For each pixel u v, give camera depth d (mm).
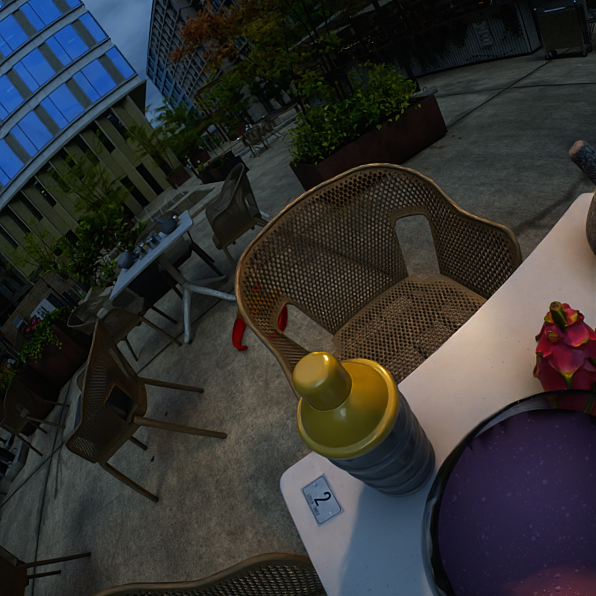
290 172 4539
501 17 3334
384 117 2643
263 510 1066
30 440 3215
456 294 765
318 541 273
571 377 190
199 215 6186
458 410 299
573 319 199
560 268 328
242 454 1330
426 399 331
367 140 2391
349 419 177
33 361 3446
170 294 3515
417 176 734
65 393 3510
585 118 1592
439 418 306
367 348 814
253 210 2381
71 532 1476
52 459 2393
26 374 3290
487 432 126
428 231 1738
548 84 2346
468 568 88
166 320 3005
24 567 865
